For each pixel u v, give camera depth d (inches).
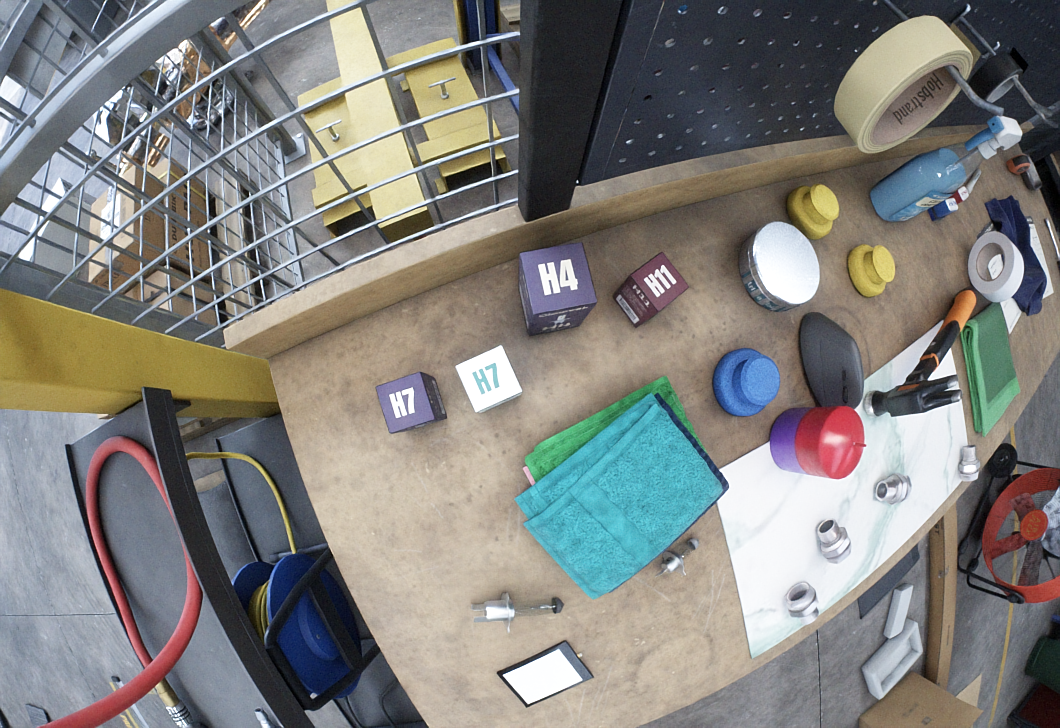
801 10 5.48
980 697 39.73
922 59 3.63
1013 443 49.38
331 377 16.55
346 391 16.48
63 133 5.14
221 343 24.42
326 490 16.01
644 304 14.51
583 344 16.67
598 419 15.52
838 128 12.17
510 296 16.90
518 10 53.20
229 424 51.30
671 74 7.67
